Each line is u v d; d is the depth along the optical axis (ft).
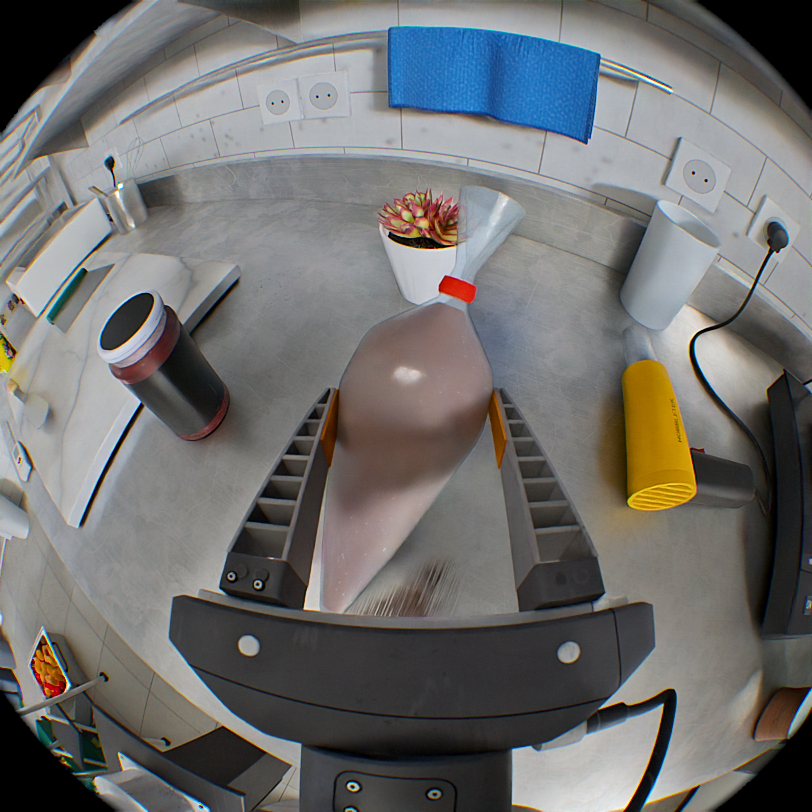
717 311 1.253
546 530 0.321
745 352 1.207
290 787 2.021
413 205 0.955
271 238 1.540
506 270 1.373
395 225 1.025
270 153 1.547
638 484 0.791
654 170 0.956
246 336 1.216
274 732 0.165
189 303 1.222
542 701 0.184
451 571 0.834
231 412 1.059
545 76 0.727
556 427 1.024
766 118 0.335
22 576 2.693
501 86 0.816
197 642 0.211
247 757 0.852
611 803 0.368
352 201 1.658
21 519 3.063
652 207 1.110
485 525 0.890
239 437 1.016
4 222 1.618
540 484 0.372
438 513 0.909
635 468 0.825
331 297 1.298
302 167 1.524
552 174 1.224
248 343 1.198
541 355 1.155
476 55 0.744
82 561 0.763
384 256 1.418
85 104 0.731
